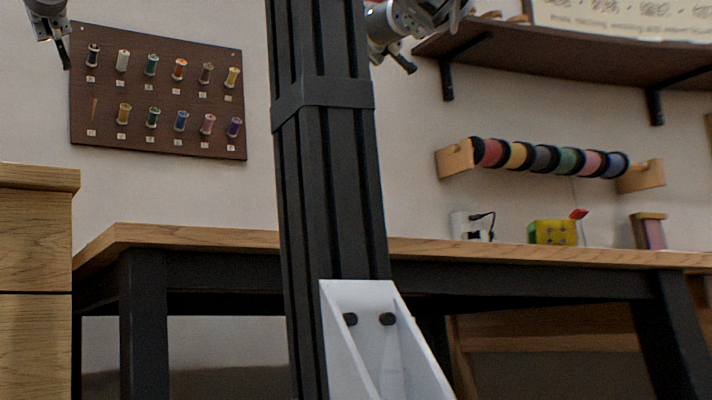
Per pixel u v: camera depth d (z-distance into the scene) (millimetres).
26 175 794
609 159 1843
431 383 392
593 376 1814
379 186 457
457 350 1560
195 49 1541
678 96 2200
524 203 1867
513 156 1725
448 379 1442
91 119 1392
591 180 1990
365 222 458
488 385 1674
